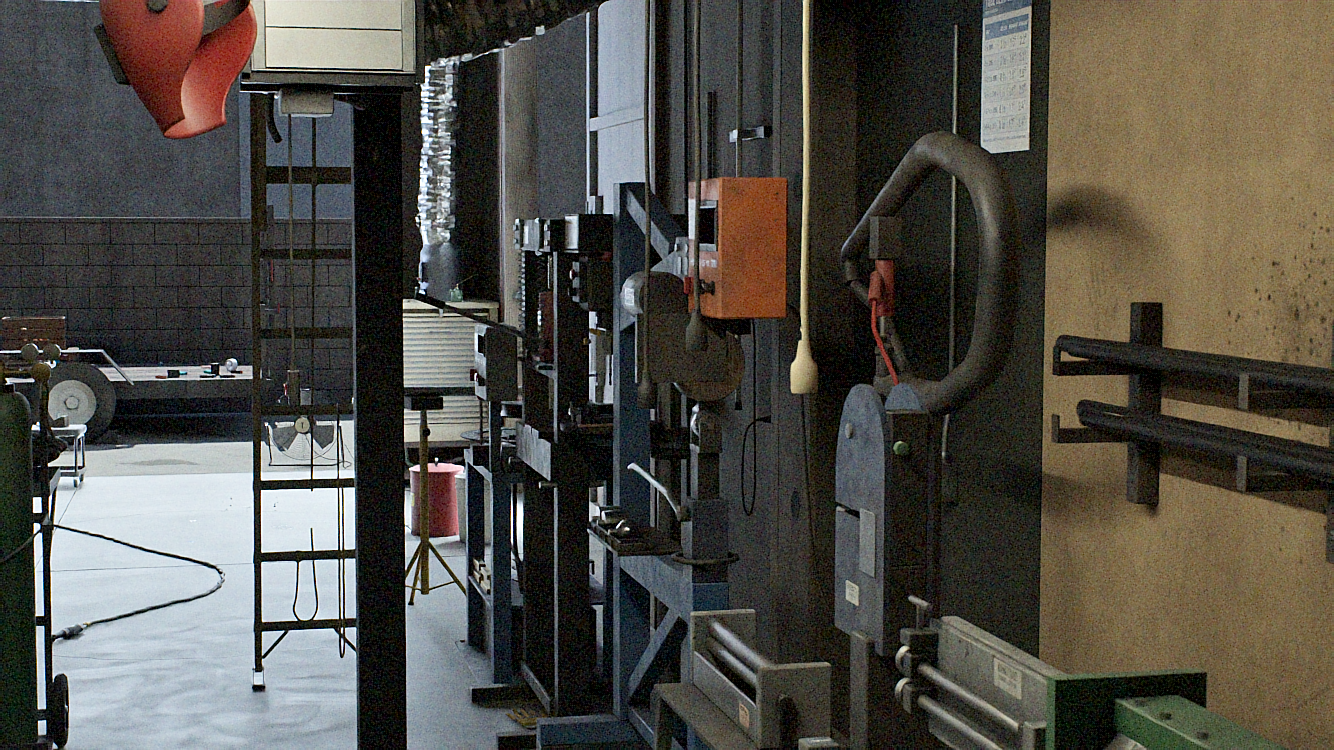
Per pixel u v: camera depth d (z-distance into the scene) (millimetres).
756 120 7006
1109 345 4056
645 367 3862
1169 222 3994
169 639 8378
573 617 6618
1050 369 4573
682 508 5181
